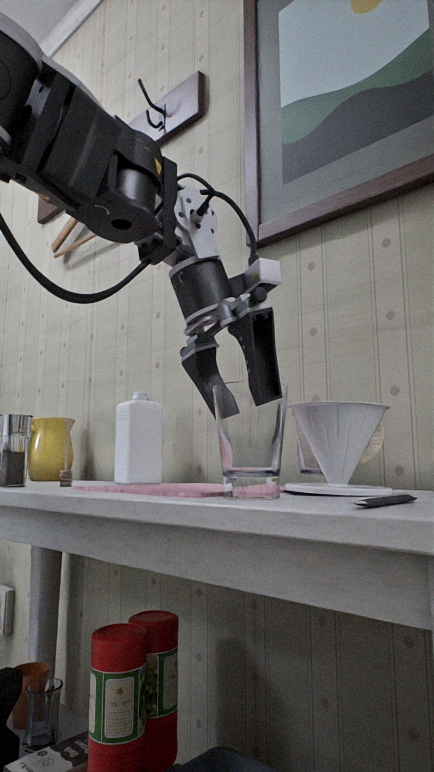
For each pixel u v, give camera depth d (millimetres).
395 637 669
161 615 823
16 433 798
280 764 766
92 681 709
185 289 493
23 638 1337
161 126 1132
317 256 825
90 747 695
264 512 386
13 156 372
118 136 402
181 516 448
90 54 1449
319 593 391
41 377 1430
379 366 729
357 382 750
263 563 430
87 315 1297
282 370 848
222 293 491
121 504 510
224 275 502
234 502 440
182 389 1015
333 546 387
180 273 493
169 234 477
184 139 1102
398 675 661
